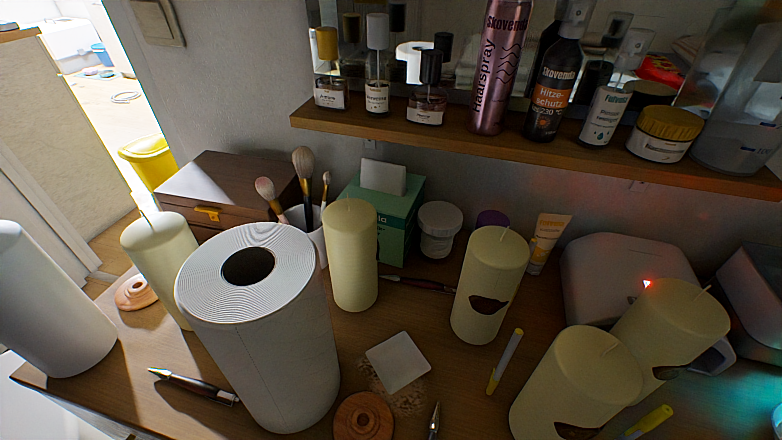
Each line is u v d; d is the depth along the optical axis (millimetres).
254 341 259
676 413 418
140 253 381
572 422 303
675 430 404
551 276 578
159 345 473
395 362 459
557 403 303
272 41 545
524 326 505
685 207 530
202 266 284
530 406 346
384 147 612
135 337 481
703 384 445
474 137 442
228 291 265
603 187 546
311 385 345
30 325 370
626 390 271
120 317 505
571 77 379
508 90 408
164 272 406
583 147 427
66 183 1527
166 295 431
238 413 410
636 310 360
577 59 367
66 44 3333
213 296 262
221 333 247
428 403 422
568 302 516
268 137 672
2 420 554
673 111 397
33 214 1277
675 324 320
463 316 454
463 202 641
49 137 1433
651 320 340
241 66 589
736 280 479
